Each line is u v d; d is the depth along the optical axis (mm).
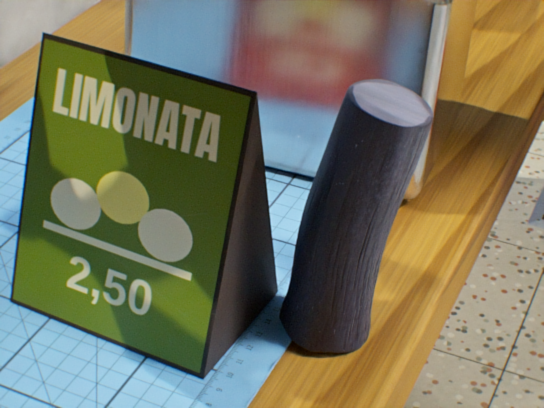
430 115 438
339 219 454
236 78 589
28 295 501
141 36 595
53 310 497
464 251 573
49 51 467
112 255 478
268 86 585
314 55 568
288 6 559
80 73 463
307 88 578
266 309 516
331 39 560
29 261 497
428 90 558
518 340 2110
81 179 475
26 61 712
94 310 488
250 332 502
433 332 547
